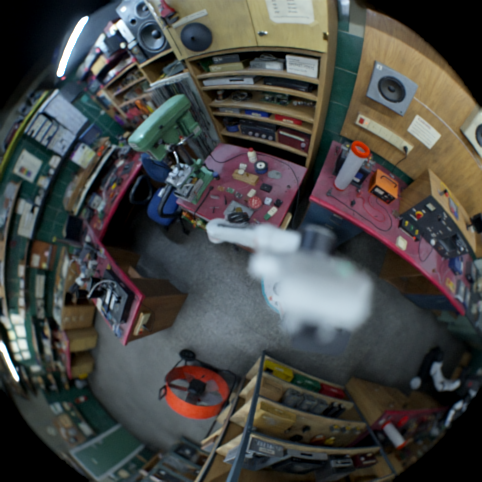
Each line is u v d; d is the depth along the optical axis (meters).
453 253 0.418
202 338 1.677
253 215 0.999
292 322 0.154
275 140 0.948
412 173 0.616
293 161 1.470
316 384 1.130
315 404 0.835
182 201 1.139
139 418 1.504
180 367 1.340
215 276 1.799
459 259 0.407
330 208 0.861
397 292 1.281
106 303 1.021
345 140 0.869
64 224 1.391
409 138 0.435
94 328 2.082
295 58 0.321
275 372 1.343
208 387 1.268
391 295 1.300
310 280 0.149
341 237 1.160
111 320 1.083
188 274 1.872
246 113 0.811
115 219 2.035
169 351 1.717
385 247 1.432
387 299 1.306
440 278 0.537
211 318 1.708
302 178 0.984
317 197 0.887
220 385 1.353
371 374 1.116
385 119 0.471
